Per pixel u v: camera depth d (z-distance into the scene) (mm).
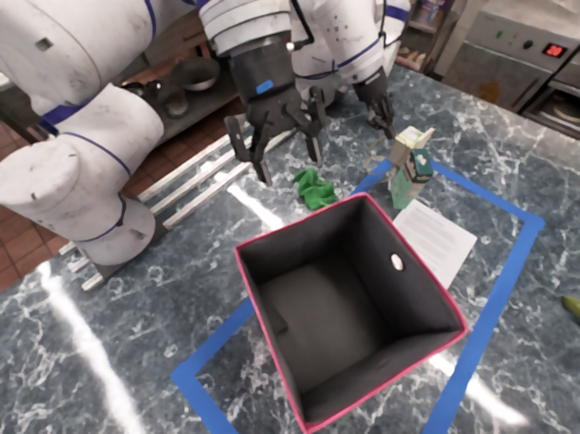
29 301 656
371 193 813
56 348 600
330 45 535
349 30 495
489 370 566
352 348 581
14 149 2194
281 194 816
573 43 1320
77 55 209
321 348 582
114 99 565
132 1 245
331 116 1004
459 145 915
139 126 612
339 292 645
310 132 358
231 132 308
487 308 632
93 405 543
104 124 554
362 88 569
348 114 1008
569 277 669
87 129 541
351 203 492
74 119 525
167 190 830
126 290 667
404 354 409
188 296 657
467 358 578
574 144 910
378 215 469
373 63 528
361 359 570
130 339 607
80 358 589
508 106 1684
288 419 527
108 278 684
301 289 650
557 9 1455
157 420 529
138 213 682
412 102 1041
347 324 607
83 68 216
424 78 1123
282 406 538
